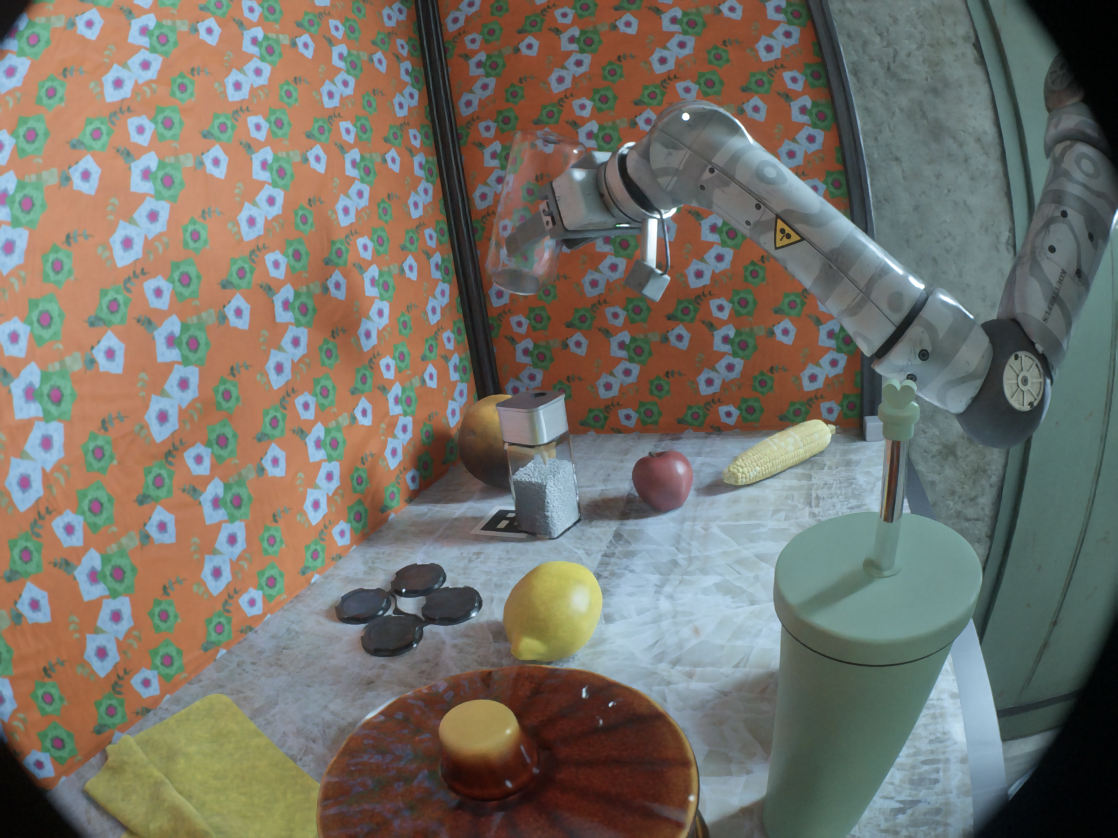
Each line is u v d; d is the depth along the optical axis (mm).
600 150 779
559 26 737
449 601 519
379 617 503
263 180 539
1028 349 264
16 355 294
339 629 499
